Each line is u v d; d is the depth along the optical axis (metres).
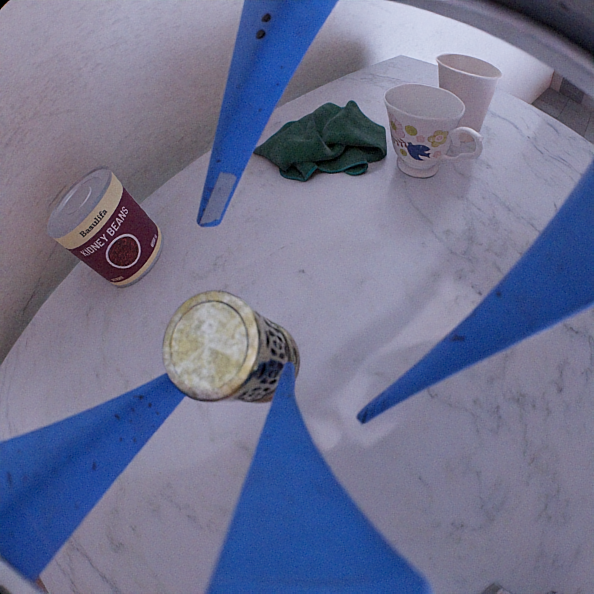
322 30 0.417
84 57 0.221
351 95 0.423
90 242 0.246
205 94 0.395
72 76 0.229
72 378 0.284
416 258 0.266
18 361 0.320
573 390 0.179
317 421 0.221
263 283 0.286
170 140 0.415
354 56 0.510
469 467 0.180
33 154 0.260
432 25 0.541
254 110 0.087
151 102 0.345
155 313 0.297
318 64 0.479
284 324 0.263
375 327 0.246
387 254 0.274
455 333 0.057
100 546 0.187
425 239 0.273
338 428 0.216
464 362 0.055
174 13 0.254
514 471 0.167
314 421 0.222
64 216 0.240
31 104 0.210
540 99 1.726
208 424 0.235
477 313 0.052
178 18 0.264
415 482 0.185
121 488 0.217
